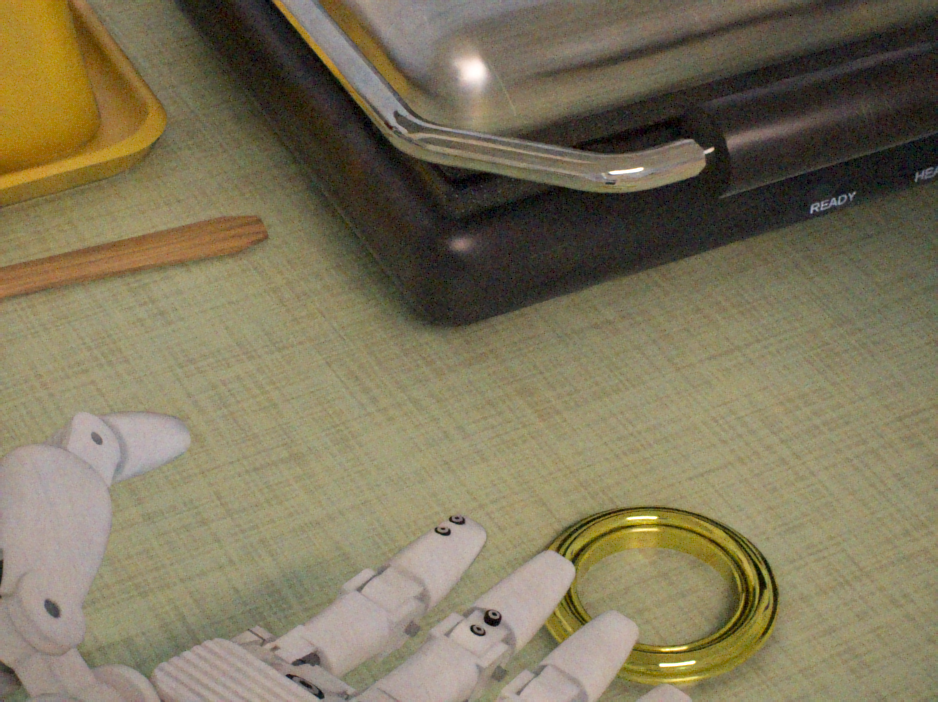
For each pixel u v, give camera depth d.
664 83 0.667
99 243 0.737
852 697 0.608
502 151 0.615
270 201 0.755
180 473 0.663
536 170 0.613
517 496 0.659
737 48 0.669
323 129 0.715
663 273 0.733
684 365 0.701
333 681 0.478
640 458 0.672
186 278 0.726
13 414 0.679
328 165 0.714
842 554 0.645
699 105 0.617
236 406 0.684
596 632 0.534
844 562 0.643
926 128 0.635
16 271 0.720
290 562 0.638
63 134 0.758
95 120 0.767
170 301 0.718
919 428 0.683
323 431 0.677
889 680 0.612
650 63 0.658
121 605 0.625
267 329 0.709
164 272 0.728
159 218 0.747
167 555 0.639
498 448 0.673
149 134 0.757
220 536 0.645
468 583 0.634
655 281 0.730
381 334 0.709
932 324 0.718
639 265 0.705
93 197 0.754
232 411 0.682
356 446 0.673
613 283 0.729
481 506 0.656
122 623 0.621
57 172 0.743
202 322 0.711
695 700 0.606
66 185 0.750
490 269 0.676
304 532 0.647
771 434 0.680
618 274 0.704
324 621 0.504
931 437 0.681
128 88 0.778
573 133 0.674
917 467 0.671
